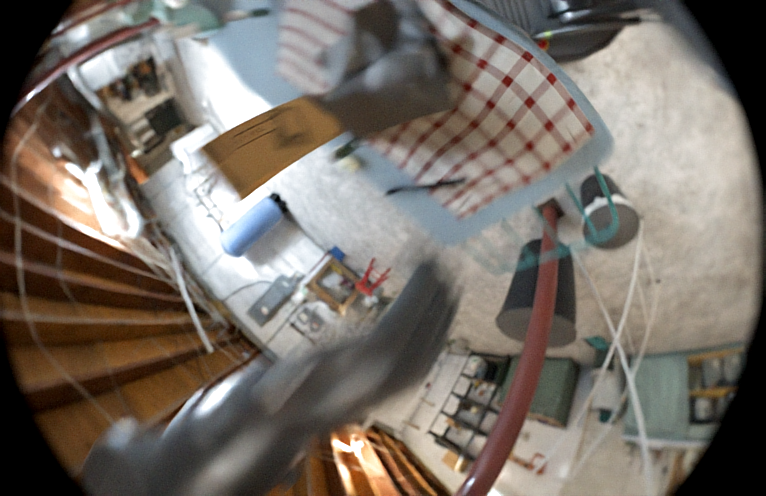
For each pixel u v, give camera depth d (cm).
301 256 395.9
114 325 67.0
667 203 38.4
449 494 144.1
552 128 15.8
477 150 24.2
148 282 156.8
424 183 34.4
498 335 230.1
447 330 11.1
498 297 177.5
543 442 128.2
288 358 7.2
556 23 26.1
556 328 70.3
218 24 24.1
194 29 21.8
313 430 6.3
